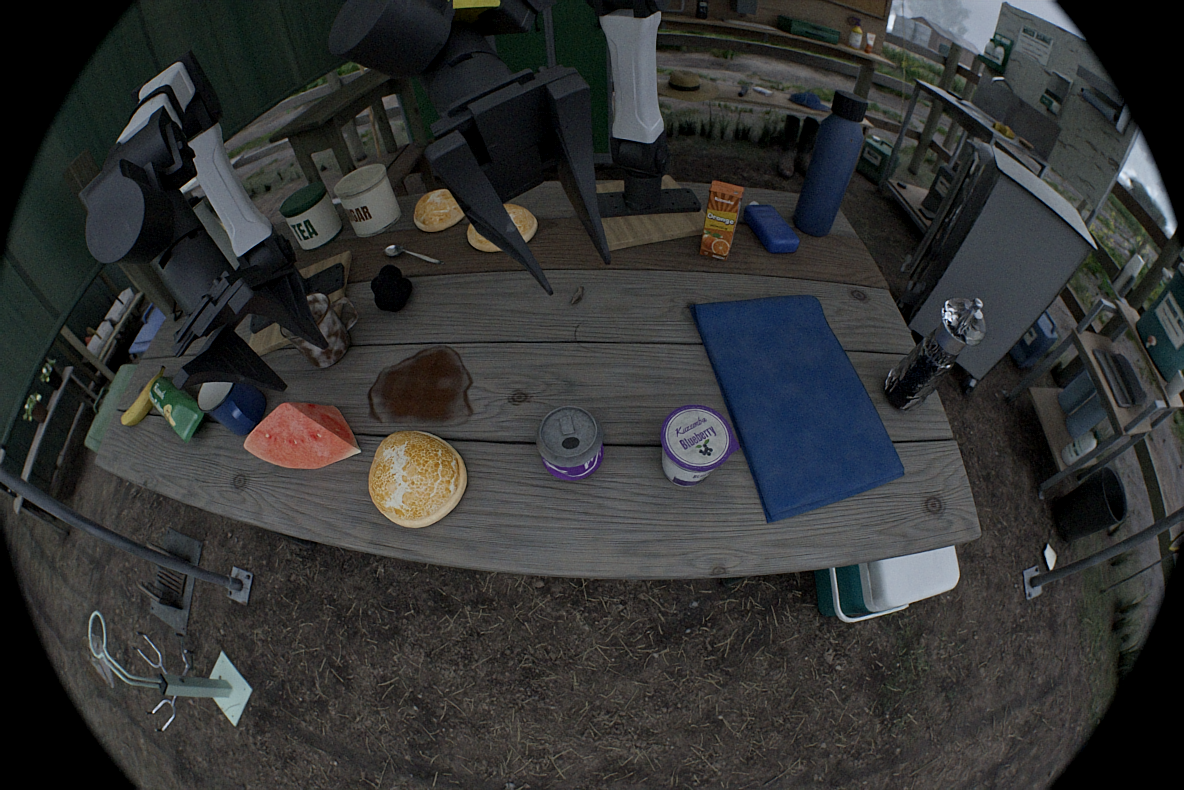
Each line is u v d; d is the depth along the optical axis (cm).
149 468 42.6
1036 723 50.2
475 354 51.5
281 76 98.5
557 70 17.7
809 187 58.0
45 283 31.7
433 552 37.9
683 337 51.8
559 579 103.8
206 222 54.2
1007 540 93.4
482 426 45.8
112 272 164.7
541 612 98.8
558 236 64.5
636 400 46.9
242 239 42.1
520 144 21.2
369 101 124.0
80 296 43.8
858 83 176.8
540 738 79.4
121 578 89.2
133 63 34.4
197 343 57.8
